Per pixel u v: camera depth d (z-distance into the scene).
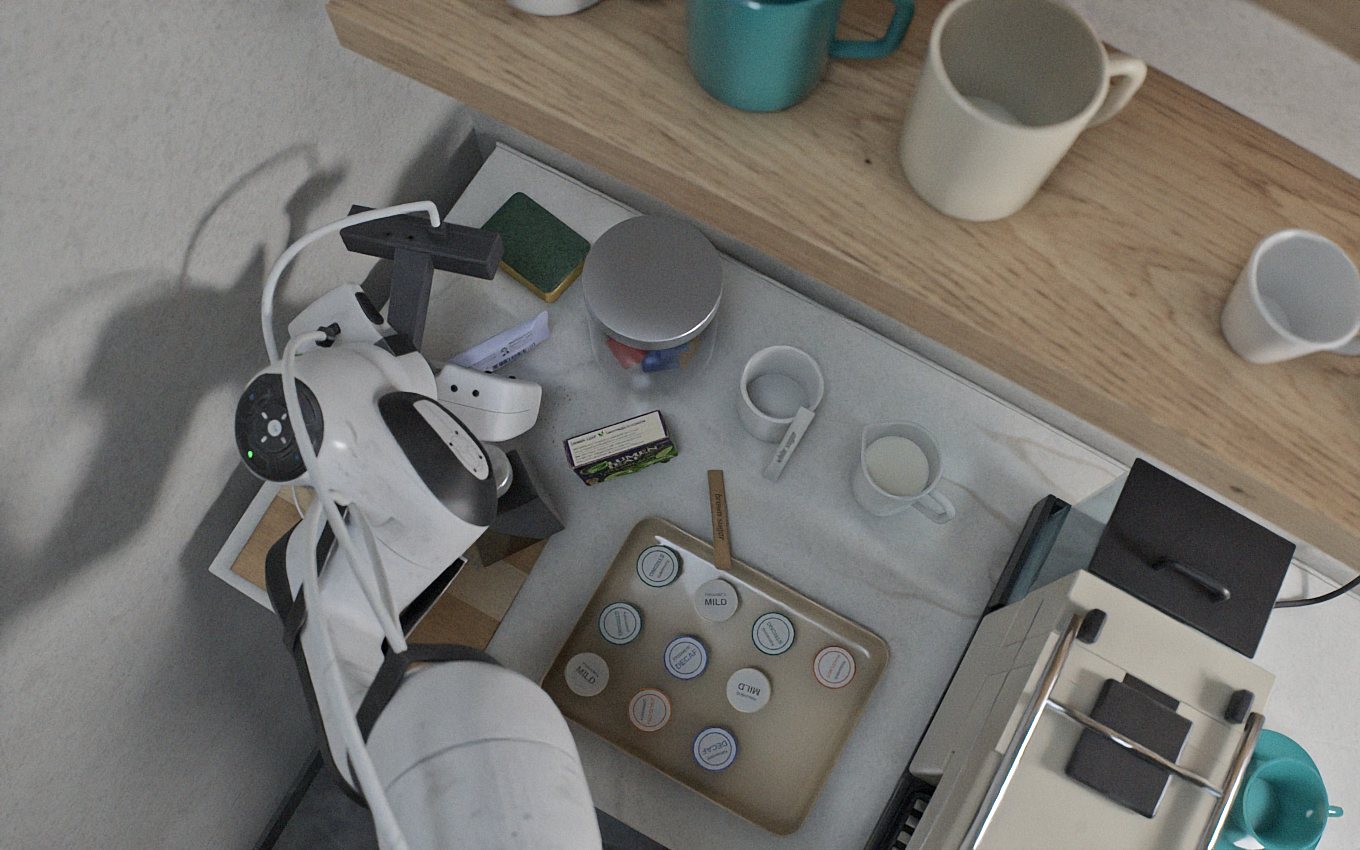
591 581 0.986
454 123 1.091
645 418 0.944
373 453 0.708
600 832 1.752
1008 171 0.502
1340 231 0.562
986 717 0.768
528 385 0.906
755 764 0.940
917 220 0.558
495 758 0.529
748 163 0.566
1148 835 0.690
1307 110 0.553
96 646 0.940
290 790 1.696
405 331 0.864
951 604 0.983
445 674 0.576
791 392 1.032
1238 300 0.510
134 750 1.111
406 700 0.570
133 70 0.641
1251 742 0.691
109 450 0.821
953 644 0.973
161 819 1.268
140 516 0.910
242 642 1.248
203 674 1.188
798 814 0.925
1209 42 0.551
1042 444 1.026
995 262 0.552
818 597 0.984
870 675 0.960
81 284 0.697
